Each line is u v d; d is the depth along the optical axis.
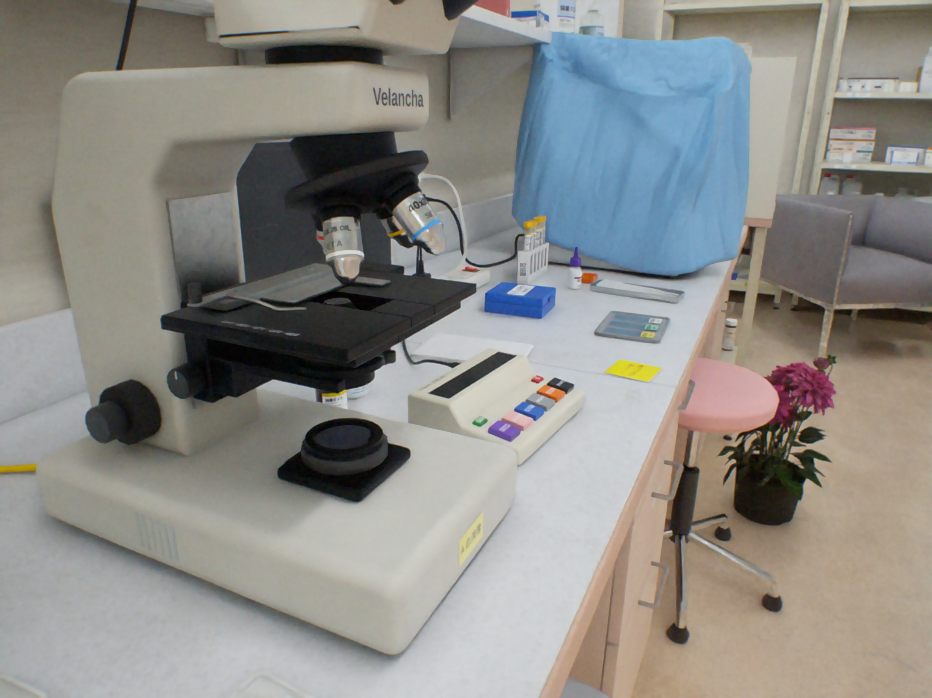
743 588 1.616
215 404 0.531
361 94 0.358
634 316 1.098
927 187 3.891
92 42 0.755
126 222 0.462
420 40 0.381
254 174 0.778
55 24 0.713
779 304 4.127
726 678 1.352
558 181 1.414
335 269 0.388
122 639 0.414
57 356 0.748
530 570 0.484
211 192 0.494
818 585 1.626
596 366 0.884
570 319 1.089
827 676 1.355
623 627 0.923
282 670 0.393
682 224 1.307
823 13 3.477
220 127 0.400
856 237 3.457
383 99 0.375
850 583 1.632
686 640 1.443
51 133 0.729
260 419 0.579
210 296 0.421
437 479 0.486
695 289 1.289
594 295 1.237
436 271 1.416
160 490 0.468
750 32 4.059
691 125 1.290
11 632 0.418
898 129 3.871
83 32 0.743
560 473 0.617
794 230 3.241
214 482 0.479
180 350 0.490
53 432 0.685
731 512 1.931
